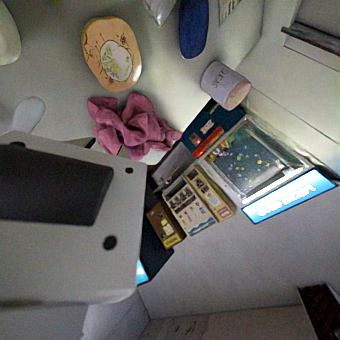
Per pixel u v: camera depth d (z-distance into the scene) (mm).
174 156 2491
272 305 1722
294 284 1572
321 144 737
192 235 2057
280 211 1092
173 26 271
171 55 317
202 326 2169
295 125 787
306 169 977
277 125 988
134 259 52
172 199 2271
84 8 188
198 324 2256
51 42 194
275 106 787
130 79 269
